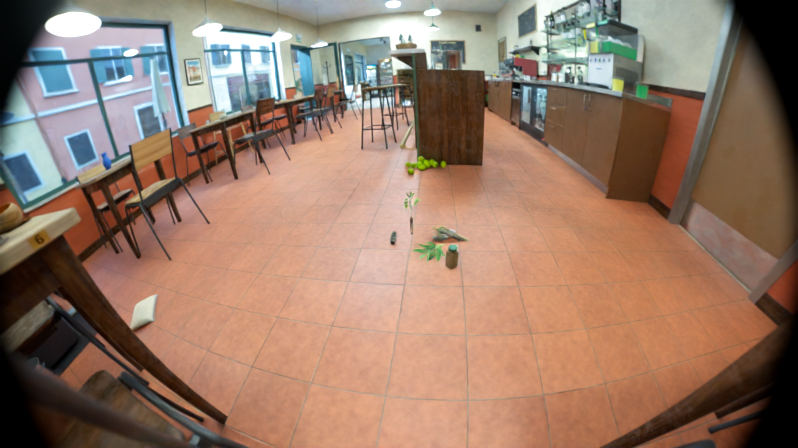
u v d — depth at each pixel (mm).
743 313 522
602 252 1137
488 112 5998
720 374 160
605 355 661
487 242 1312
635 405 468
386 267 1207
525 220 1468
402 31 6254
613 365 618
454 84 1953
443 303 996
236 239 1515
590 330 768
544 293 971
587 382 601
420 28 6132
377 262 1242
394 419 621
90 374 551
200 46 2628
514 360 741
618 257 1082
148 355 363
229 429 547
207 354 786
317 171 2503
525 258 1175
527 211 1559
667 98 1108
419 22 6020
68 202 1221
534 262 1143
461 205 1673
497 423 570
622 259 1064
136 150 1011
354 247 1358
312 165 2708
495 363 744
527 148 2897
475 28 5867
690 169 1029
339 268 1221
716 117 757
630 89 1413
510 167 2282
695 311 652
